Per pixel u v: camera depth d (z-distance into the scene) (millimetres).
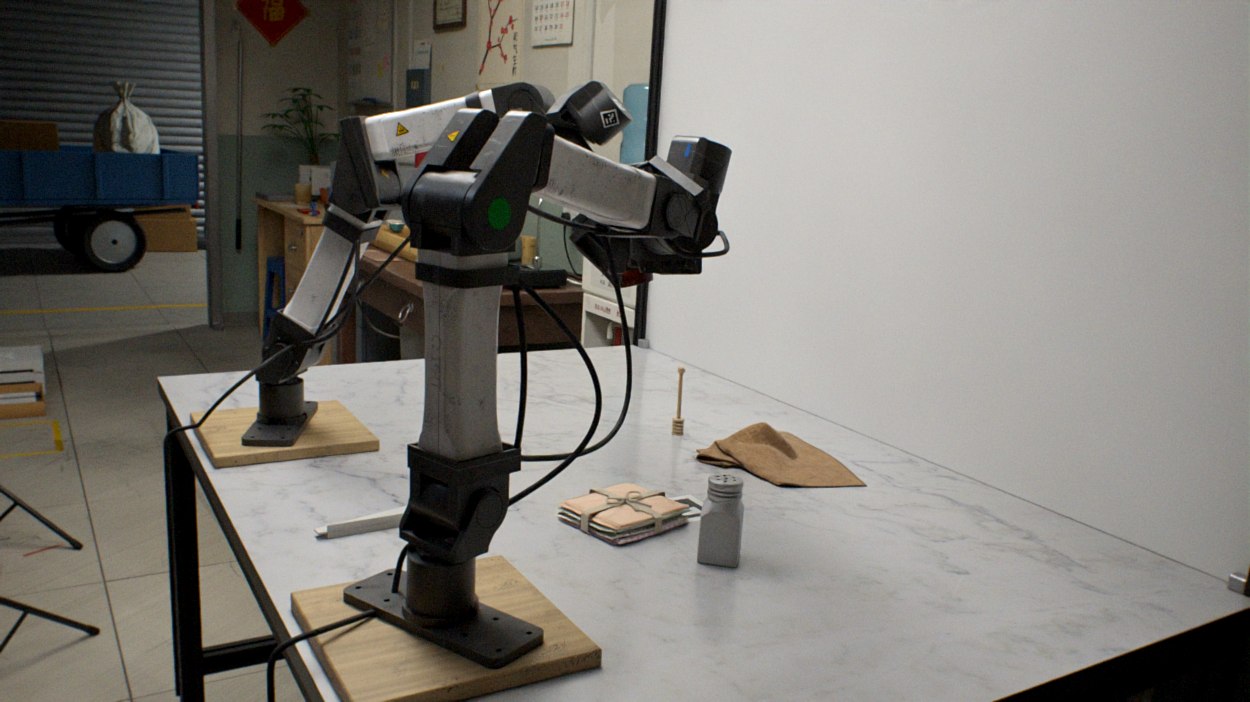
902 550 1204
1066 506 1347
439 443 887
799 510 1314
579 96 1280
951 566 1167
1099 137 1271
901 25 1541
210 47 5182
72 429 3735
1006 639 1000
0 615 2376
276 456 1367
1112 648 993
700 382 1951
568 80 3383
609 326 2630
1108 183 1265
